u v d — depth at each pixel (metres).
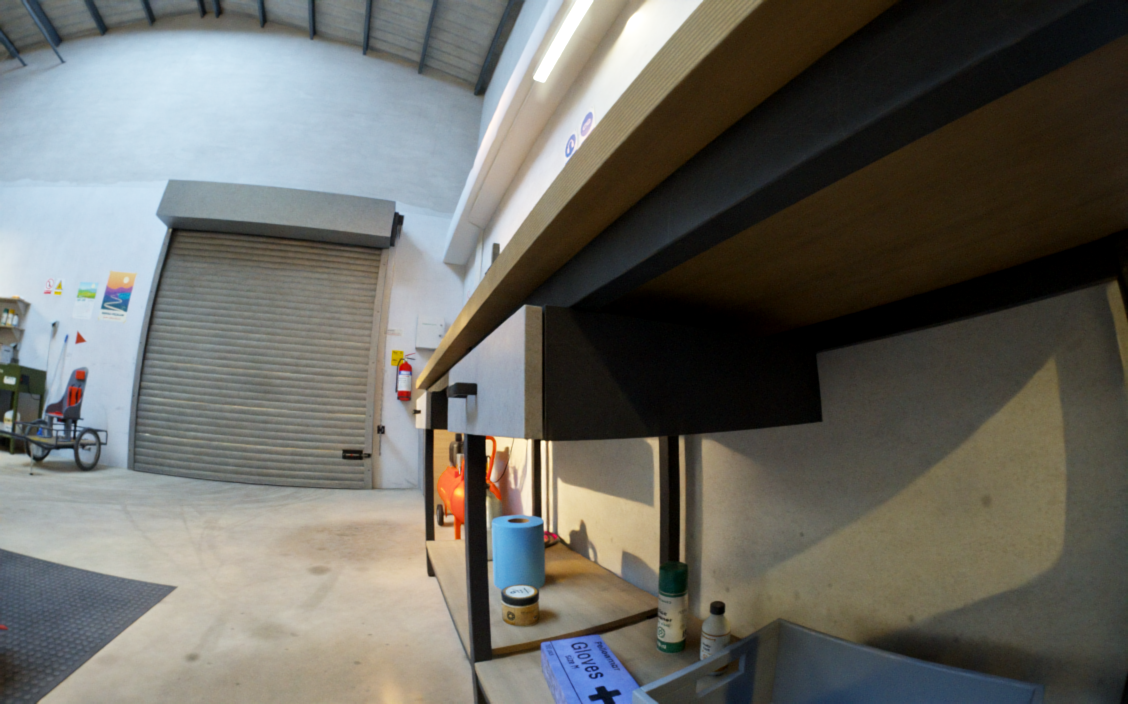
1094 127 0.091
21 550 0.525
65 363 2.125
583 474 1.468
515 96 2.001
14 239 1.791
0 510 0.647
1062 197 0.163
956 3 0.069
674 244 0.235
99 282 2.433
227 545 1.361
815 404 0.527
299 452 3.197
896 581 0.443
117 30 2.456
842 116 0.125
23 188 1.842
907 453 0.477
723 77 0.155
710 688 0.398
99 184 2.460
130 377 2.528
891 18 0.095
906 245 0.302
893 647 0.408
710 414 0.418
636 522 1.131
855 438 0.568
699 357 0.426
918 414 0.469
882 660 0.312
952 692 0.216
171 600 0.752
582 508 1.449
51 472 1.438
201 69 3.171
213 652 0.603
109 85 2.473
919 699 0.247
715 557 0.826
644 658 0.643
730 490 0.821
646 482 1.111
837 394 0.612
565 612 0.878
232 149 3.342
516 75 2.006
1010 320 0.342
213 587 0.938
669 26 1.113
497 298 0.486
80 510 1.092
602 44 1.598
